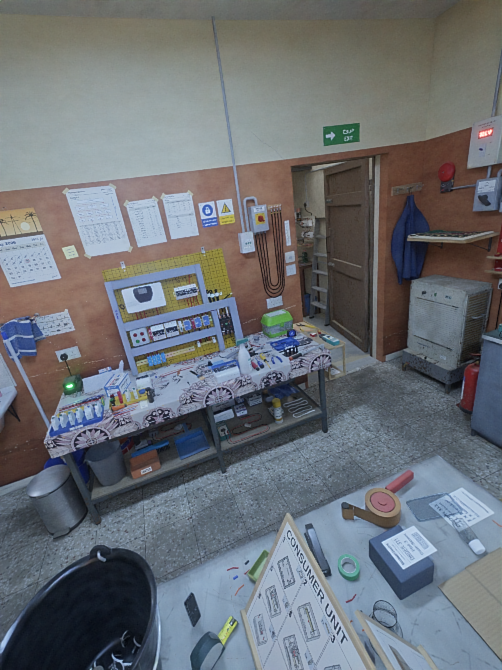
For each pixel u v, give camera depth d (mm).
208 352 2563
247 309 2738
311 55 2278
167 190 2231
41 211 2027
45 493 1968
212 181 2313
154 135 2103
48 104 1881
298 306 2907
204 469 2438
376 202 2991
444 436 2400
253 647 777
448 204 2756
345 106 2474
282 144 2400
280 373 2205
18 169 1926
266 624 764
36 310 2192
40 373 2331
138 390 2145
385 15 2328
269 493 2153
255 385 2164
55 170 1986
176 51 2007
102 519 2166
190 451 2327
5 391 2271
